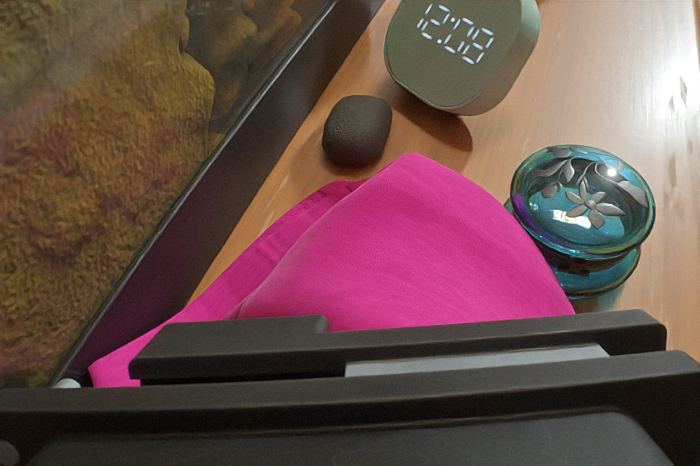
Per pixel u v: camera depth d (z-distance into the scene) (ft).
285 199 0.928
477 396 0.222
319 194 0.920
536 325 0.286
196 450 0.215
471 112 0.989
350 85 1.118
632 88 1.084
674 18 1.257
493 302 0.598
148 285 0.698
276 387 0.240
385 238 0.631
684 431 0.226
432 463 0.197
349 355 0.279
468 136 1.007
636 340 0.276
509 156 0.970
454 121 1.035
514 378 0.231
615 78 1.106
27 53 0.510
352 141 0.928
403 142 1.004
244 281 0.808
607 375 0.225
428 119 1.041
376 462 0.200
